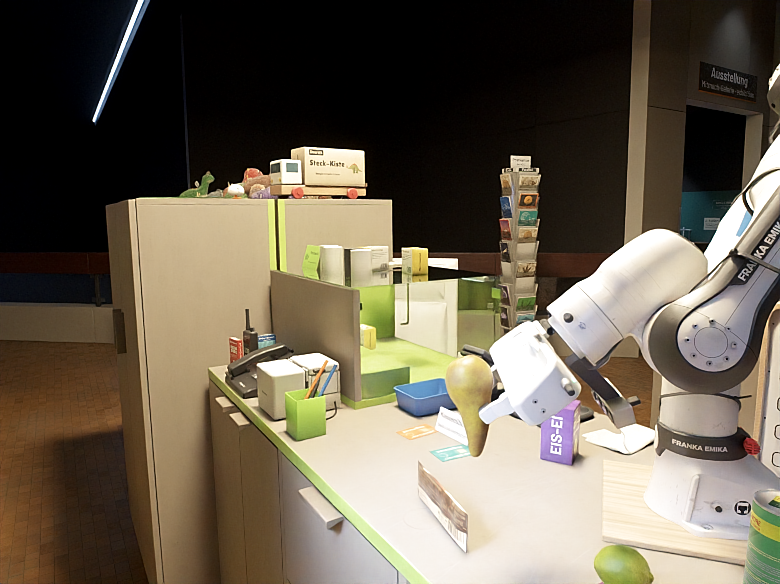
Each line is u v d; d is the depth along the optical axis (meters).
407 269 1.625
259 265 1.842
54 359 5.614
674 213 5.626
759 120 6.403
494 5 6.862
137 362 1.726
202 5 8.207
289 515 1.191
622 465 1.034
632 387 4.570
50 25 8.911
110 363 5.452
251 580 1.514
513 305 3.822
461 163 7.659
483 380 0.689
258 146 9.320
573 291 0.673
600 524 0.855
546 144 6.326
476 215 7.473
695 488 0.813
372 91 9.572
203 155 8.870
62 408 4.167
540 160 6.422
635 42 5.268
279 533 1.262
